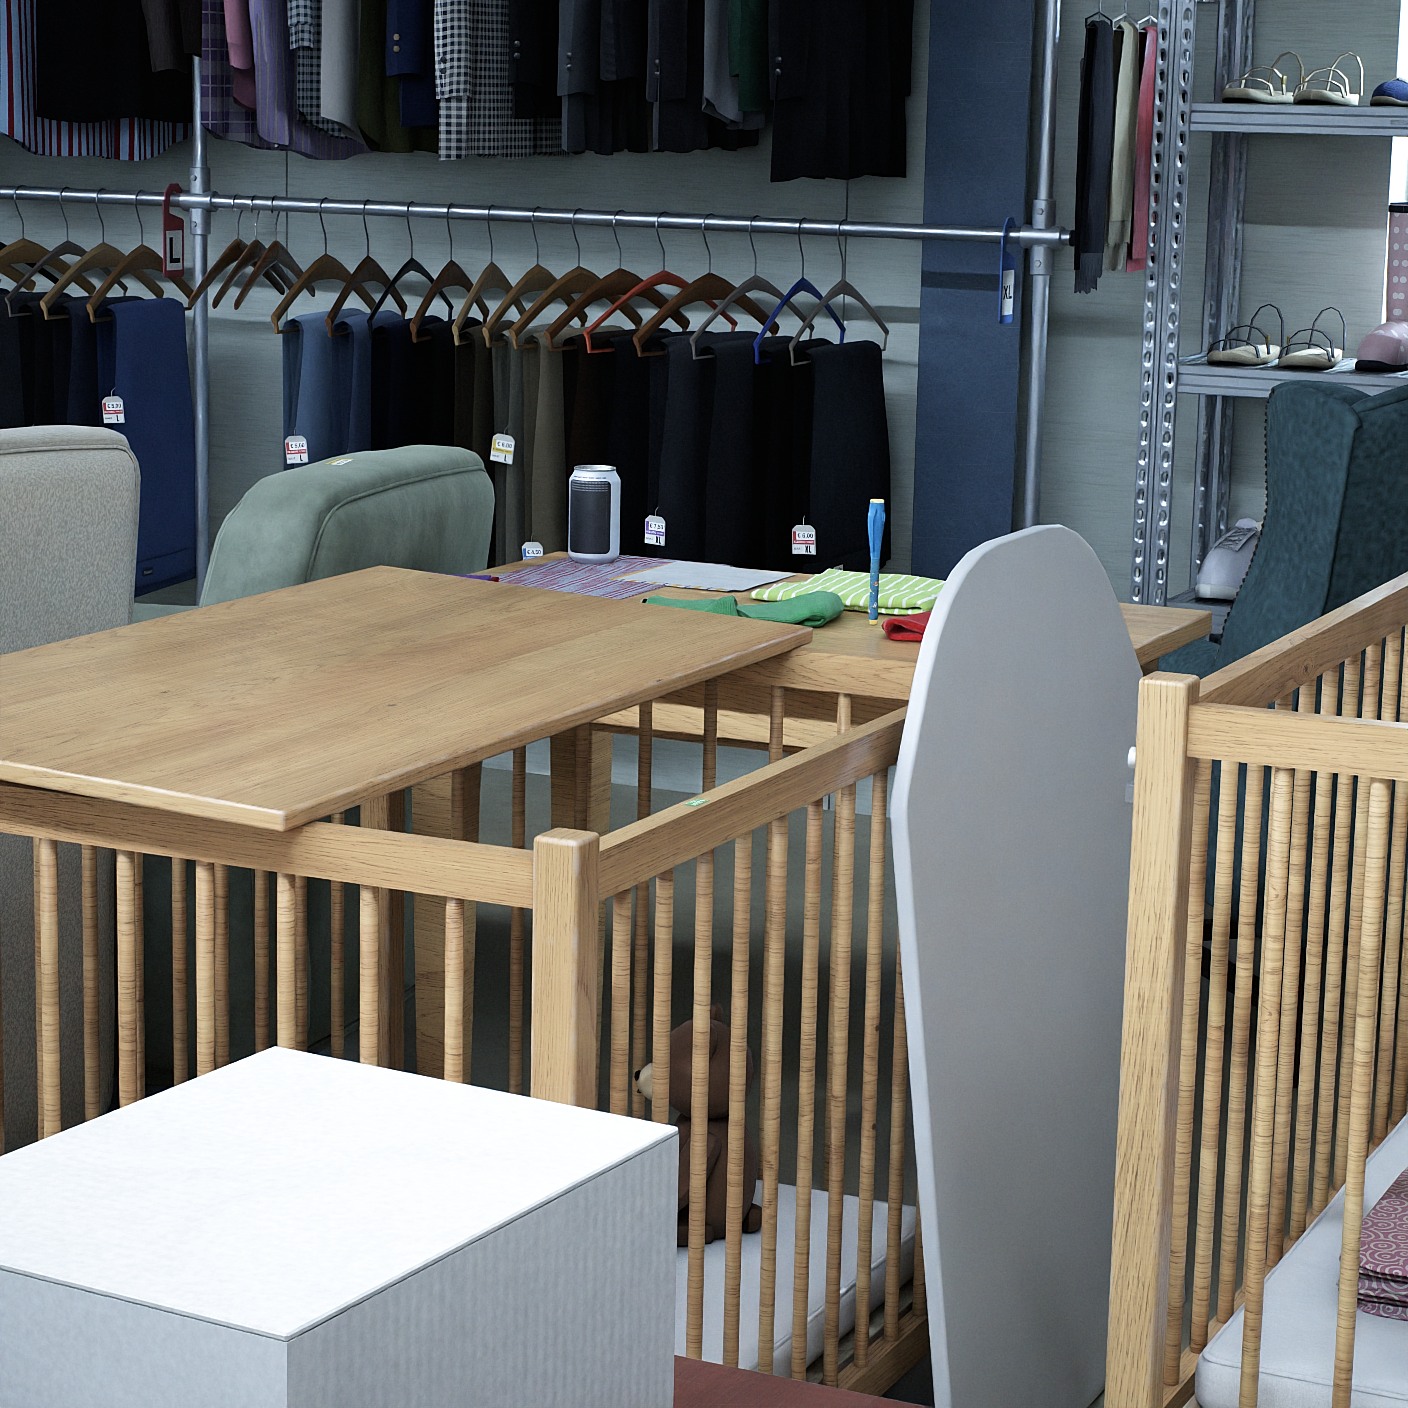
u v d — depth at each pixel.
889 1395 3.465
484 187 6.347
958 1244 3.111
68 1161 1.243
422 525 4.077
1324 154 5.631
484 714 2.951
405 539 4.040
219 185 6.608
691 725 3.782
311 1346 1.091
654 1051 2.687
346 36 5.776
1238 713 2.514
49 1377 1.134
